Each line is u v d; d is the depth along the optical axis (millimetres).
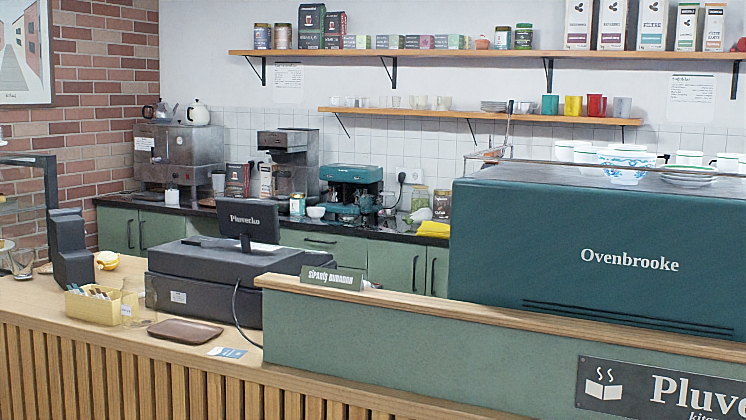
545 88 3509
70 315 1933
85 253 2177
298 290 1561
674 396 1283
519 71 3550
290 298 1607
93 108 4019
